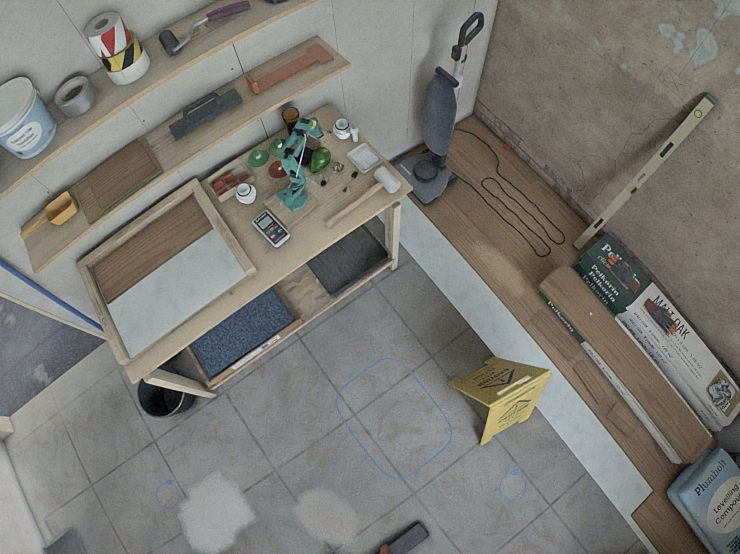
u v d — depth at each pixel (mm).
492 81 2347
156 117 1321
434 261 2380
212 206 1588
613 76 1624
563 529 1865
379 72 1857
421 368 2188
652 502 1858
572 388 2104
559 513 1895
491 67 2273
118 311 1497
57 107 1001
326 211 1617
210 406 2163
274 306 2095
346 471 2028
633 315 2054
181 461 2067
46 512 1966
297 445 2081
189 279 1527
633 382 1927
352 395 2158
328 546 1903
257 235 1597
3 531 1688
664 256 1983
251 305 2102
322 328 2283
